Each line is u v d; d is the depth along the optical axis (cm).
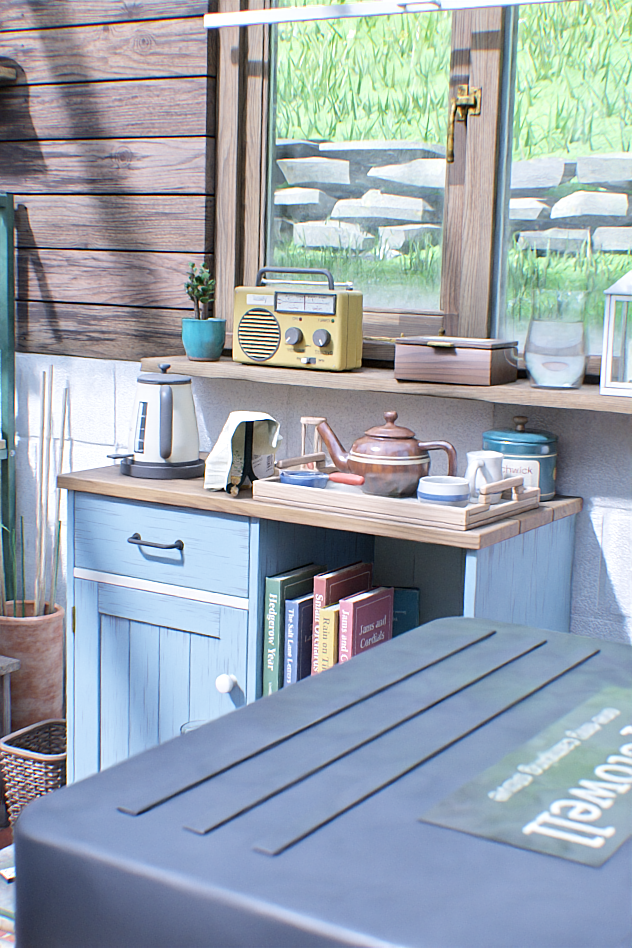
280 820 50.8
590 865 47.7
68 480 257.2
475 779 55.2
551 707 64.5
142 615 253.7
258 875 46.3
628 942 42.1
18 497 324.5
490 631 76.7
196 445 261.0
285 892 45.1
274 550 242.6
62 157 305.3
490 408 258.2
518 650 73.1
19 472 323.3
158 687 254.8
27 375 318.5
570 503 244.8
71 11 299.2
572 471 251.1
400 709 63.1
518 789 54.2
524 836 49.8
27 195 319.8
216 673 247.2
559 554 246.2
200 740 58.9
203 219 287.5
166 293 294.8
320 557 256.2
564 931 43.0
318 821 50.4
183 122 287.1
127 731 260.0
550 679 68.3
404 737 59.9
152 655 254.5
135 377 301.8
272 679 242.0
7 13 308.8
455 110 256.2
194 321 273.2
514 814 51.8
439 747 58.4
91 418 309.9
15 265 316.5
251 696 242.8
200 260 289.1
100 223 302.0
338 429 276.1
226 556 242.0
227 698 245.7
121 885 47.6
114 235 300.4
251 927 44.8
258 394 285.3
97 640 260.3
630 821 51.4
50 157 307.1
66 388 298.3
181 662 251.1
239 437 244.6
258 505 235.2
